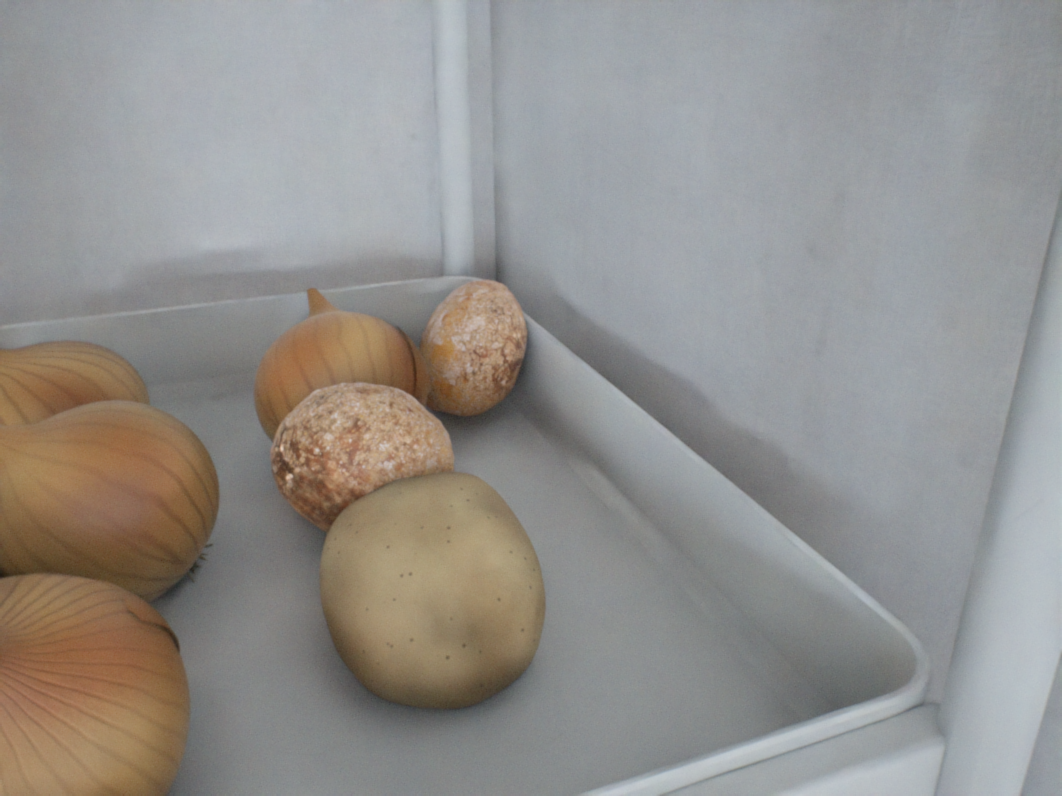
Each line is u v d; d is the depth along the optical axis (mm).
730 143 326
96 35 467
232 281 540
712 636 287
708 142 340
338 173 538
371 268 568
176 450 285
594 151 432
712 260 350
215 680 270
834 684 247
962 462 248
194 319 457
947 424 251
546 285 518
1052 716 233
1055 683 231
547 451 405
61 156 482
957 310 241
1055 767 235
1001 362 231
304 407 310
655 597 306
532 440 415
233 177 518
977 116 226
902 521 273
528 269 541
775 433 328
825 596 244
